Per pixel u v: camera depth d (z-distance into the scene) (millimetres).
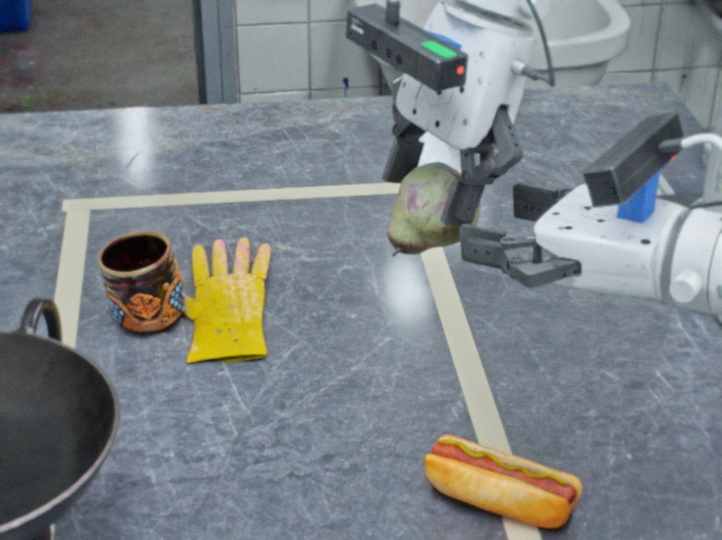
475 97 1025
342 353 1480
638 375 1447
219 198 1785
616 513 1259
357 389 1423
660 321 1537
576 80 2407
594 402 1405
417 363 1464
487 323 1532
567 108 2037
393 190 1807
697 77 2861
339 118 2003
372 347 1490
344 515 1254
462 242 1052
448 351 1484
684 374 1449
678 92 2874
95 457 1161
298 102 2051
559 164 1876
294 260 1650
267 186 1816
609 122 1995
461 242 1052
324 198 1787
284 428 1365
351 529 1238
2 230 1710
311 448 1338
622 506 1267
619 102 2056
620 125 1986
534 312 1552
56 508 1066
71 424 1226
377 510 1260
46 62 4370
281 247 1677
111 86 4209
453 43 1027
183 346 1490
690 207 1071
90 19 4702
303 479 1298
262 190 1805
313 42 2687
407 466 1315
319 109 2030
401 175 1132
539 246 1017
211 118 2000
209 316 1523
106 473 1304
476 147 1052
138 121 1990
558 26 2600
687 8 2770
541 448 1340
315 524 1243
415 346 1492
